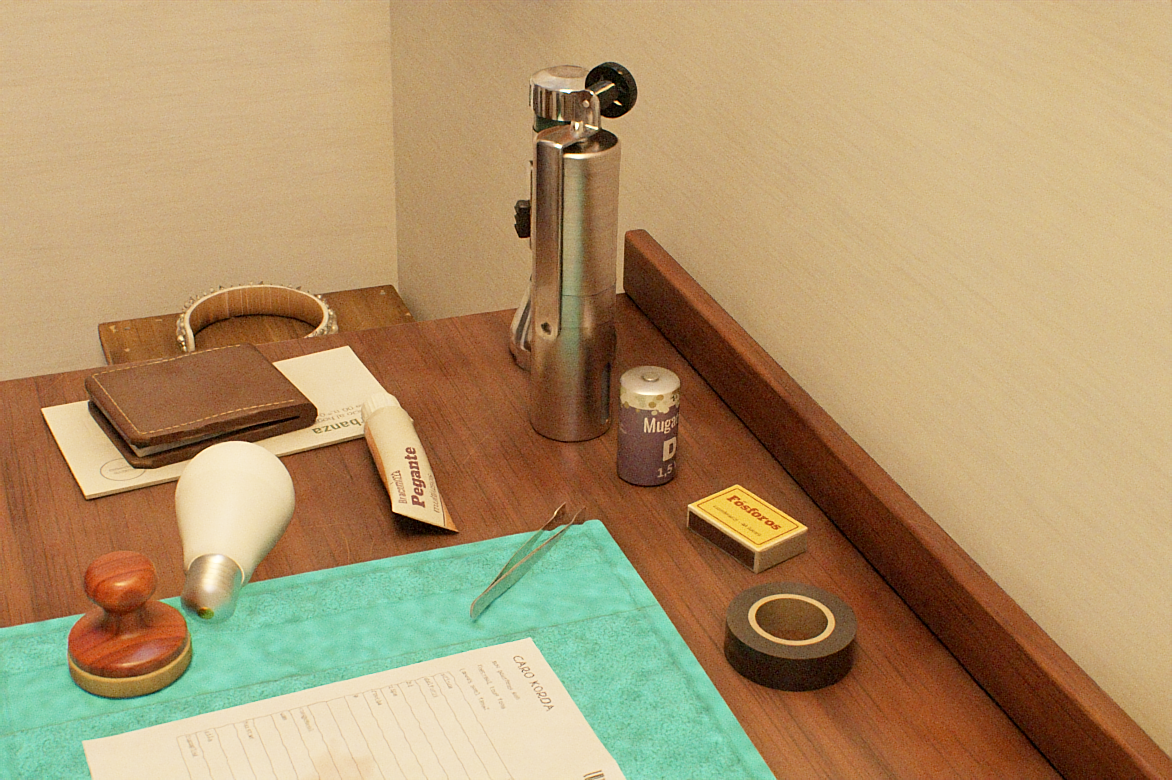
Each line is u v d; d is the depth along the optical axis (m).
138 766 0.762
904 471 0.924
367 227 1.888
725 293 1.106
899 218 0.889
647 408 0.955
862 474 0.911
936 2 0.826
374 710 0.798
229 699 0.804
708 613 0.877
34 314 1.803
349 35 1.782
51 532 0.928
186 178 1.792
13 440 1.009
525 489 0.975
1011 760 0.785
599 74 0.965
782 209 1.012
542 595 0.880
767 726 0.802
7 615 0.864
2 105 1.694
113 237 1.794
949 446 0.877
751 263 1.063
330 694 0.807
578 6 1.274
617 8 1.203
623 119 1.224
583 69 1.032
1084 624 0.789
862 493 0.911
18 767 0.760
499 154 1.509
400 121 1.813
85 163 1.749
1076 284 0.756
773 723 0.804
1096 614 0.779
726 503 0.939
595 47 1.254
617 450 0.984
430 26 1.651
